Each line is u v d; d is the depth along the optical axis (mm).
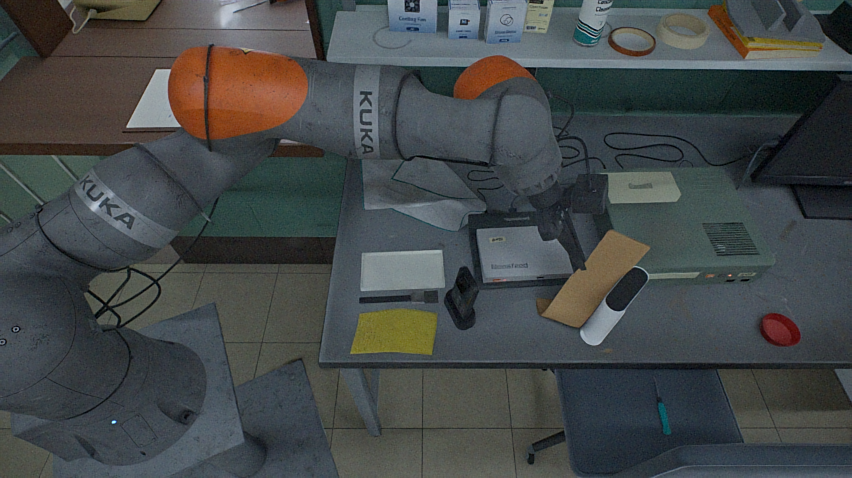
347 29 927
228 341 1682
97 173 583
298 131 603
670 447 1091
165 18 1194
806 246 995
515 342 855
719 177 1007
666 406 1143
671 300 912
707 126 1220
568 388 1174
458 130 592
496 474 1438
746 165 1137
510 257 922
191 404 876
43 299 580
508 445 1488
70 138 926
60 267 623
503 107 581
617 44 892
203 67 550
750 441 1507
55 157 2215
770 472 667
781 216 1043
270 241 1739
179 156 639
